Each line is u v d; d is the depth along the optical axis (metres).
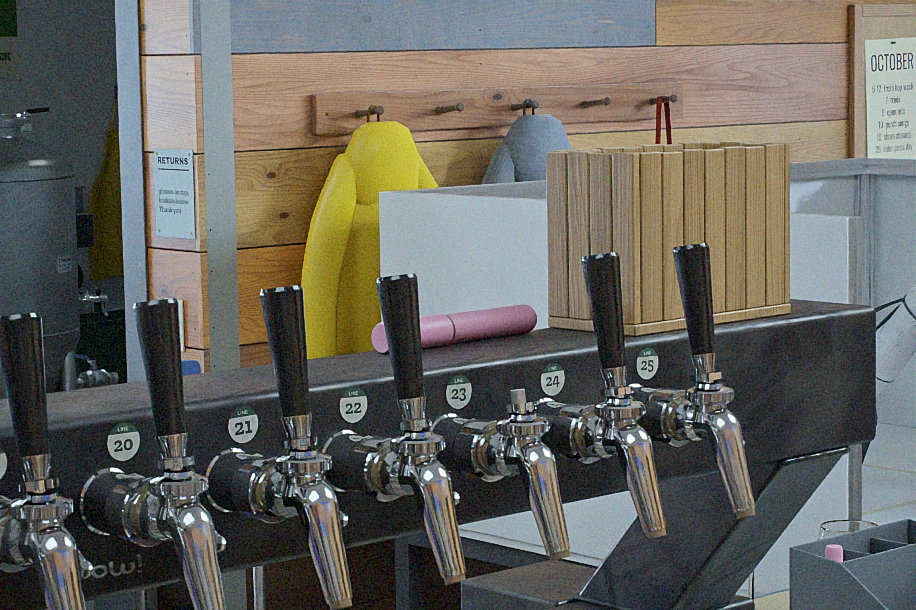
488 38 5.657
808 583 2.813
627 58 5.991
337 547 1.253
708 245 1.490
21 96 11.330
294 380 1.261
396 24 5.456
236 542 1.331
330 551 1.250
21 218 6.635
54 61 11.442
